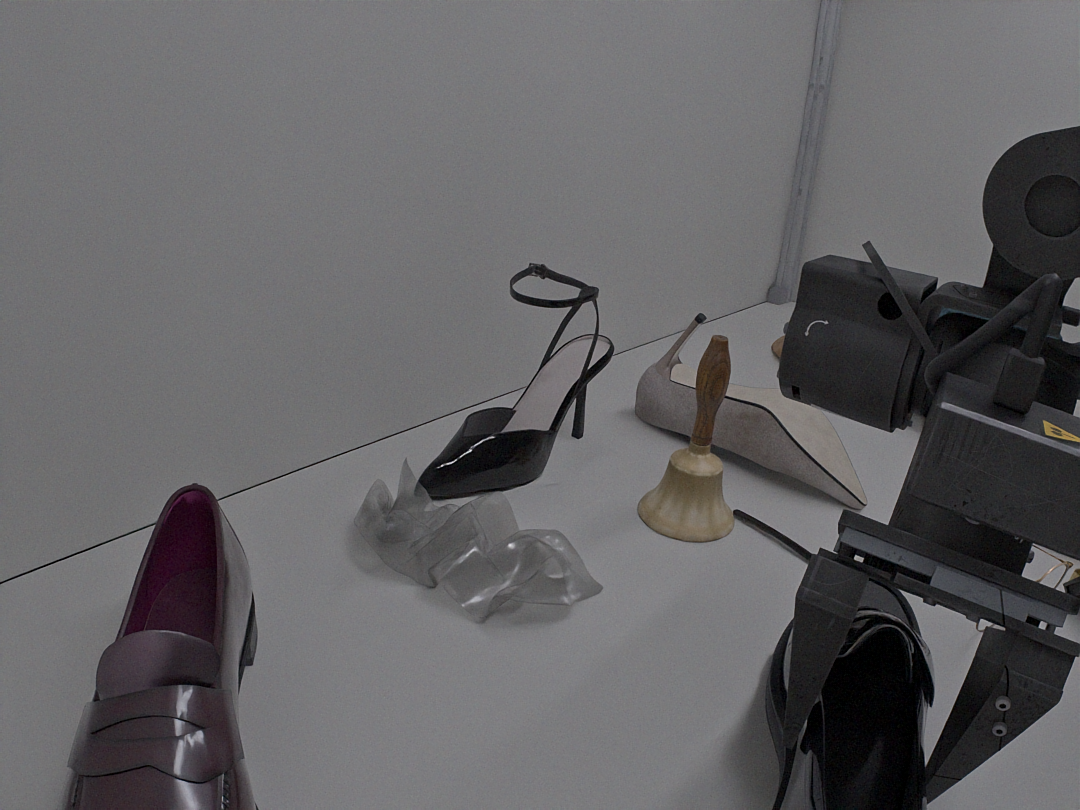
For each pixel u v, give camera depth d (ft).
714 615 1.605
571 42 2.279
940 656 1.506
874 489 2.221
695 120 3.029
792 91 3.691
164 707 0.912
